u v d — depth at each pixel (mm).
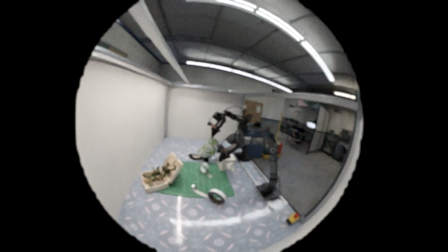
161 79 897
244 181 790
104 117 252
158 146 1107
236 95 1551
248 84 2869
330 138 3047
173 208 413
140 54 1137
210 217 408
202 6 1198
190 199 525
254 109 3052
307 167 2213
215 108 1534
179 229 274
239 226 346
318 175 1664
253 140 698
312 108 4786
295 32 1006
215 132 1002
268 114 3243
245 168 972
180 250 118
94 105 169
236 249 169
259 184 750
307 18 514
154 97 897
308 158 2836
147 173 594
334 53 783
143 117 714
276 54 2921
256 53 3275
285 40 1870
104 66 168
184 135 1531
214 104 1518
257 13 953
